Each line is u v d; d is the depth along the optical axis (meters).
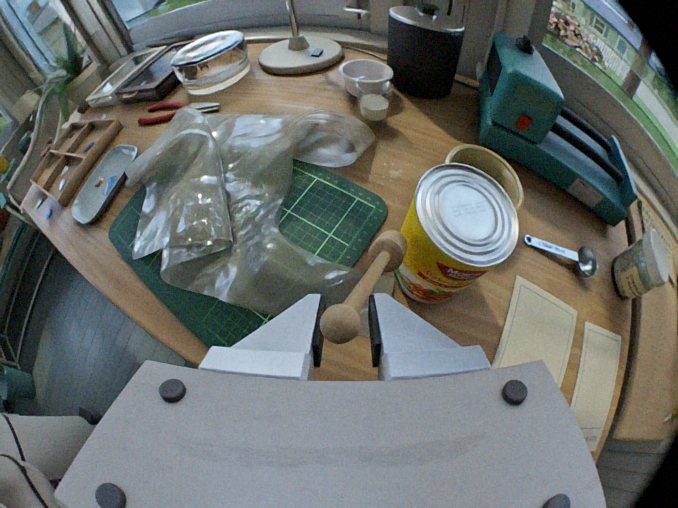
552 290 0.206
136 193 0.327
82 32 0.499
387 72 0.303
